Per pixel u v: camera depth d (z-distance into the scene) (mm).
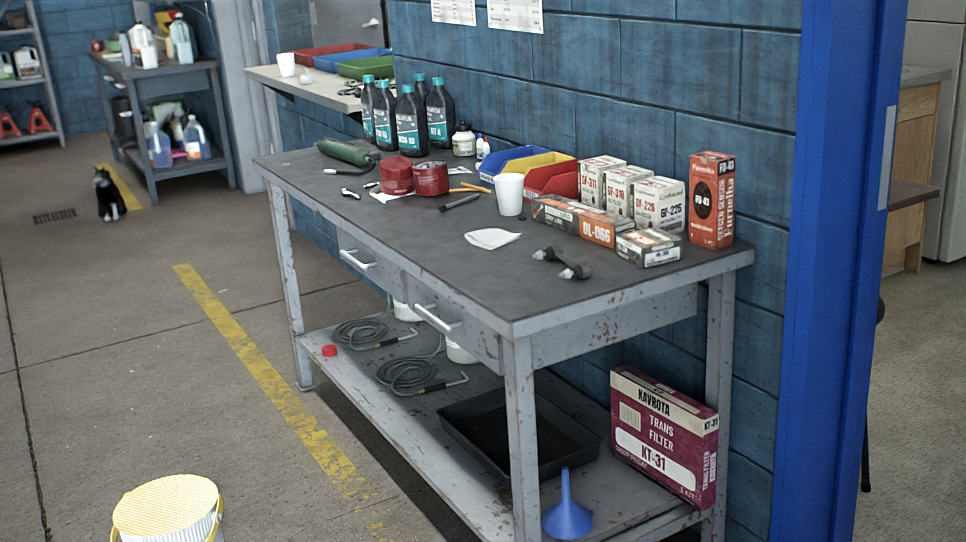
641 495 2207
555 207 2112
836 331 1904
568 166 2432
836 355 1929
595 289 1768
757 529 2172
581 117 2407
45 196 6276
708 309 2038
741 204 1958
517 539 1930
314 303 4089
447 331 2023
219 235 5144
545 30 2457
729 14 1854
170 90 5754
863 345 1946
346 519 2558
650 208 1999
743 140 1906
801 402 1923
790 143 1794
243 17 5577
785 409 1971
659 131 2141
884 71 1719
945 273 3916
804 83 1712
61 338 3908
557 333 1866
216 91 5837
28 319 4141
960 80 3675
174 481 2349
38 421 3217
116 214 5588
